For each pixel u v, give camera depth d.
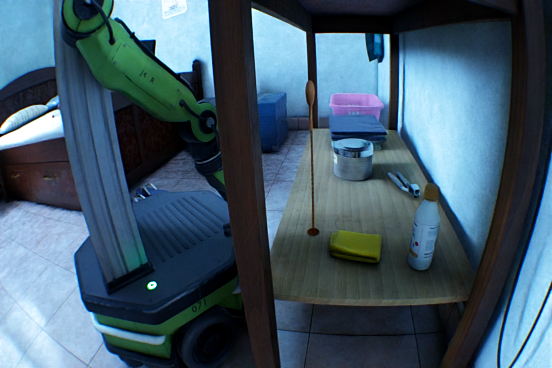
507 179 0.314
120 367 0.589
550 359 0.180
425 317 0.697
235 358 0.654
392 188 0.811
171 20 2.362
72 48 0.363
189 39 2.402
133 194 1.566
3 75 1.577
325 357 0.642
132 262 0.541
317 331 0.719
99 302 0.477
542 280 0.260
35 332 0.601
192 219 0.760
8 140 1.454
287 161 1.846
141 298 0.497
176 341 0.565
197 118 0.460
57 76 0.355
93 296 0.488
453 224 0.684
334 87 2.321
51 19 2.144
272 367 0.511
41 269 0.908
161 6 2.324
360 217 0.691
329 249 0.566
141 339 0.500
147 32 2.443
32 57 1.984
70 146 0.404
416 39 0.997
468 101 0.576
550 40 0.218
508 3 0.224
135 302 0.486
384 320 0.719
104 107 0.444
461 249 0.529
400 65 1.340
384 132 1.071
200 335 0.576
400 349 0.624
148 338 0.501
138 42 0.382
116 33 0.335
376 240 0.571
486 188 0.495
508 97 0.384
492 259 0.345
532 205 0.314
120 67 0.350
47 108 2.011
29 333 0.585
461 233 0.623
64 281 0.866
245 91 0.331
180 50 2.455
